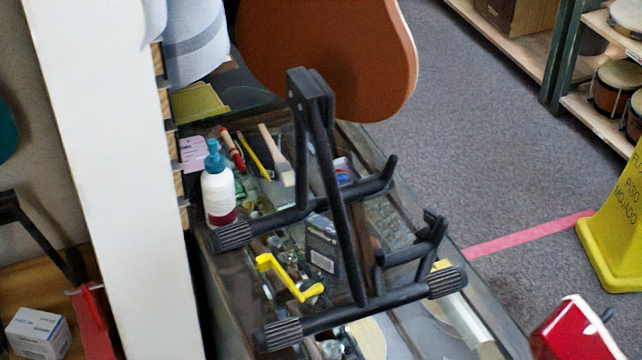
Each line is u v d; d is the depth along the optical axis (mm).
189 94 1621
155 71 1050
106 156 1103
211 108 1583
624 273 2396
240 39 1425
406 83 1300
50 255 1716
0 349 1604
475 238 2594
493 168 2864
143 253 1252
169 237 1255
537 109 3141
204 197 1233
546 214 2682
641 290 2418
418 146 2958
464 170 2855
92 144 1080
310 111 964
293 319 1091
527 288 2431
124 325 1339
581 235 2570
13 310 1827
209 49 1137
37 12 930
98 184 1128
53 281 1895
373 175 1321
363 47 1296
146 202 1188
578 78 3138
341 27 1292
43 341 1660
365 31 1277
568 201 2732
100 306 1472
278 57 1400
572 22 2841
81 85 1016
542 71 3170
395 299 1129
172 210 1221
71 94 1018
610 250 2441
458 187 2784
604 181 2813
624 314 2357
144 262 1266
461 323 1139
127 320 1335
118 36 995
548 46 3314
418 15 3703
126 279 1272
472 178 2821
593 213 2686
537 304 2383
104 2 958
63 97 1015
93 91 1029
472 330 1126
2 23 1552
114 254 1226
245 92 1655
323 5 1283
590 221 2562
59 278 1902
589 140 2992
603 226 2493
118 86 1040
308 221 1159
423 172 2845
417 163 2883
